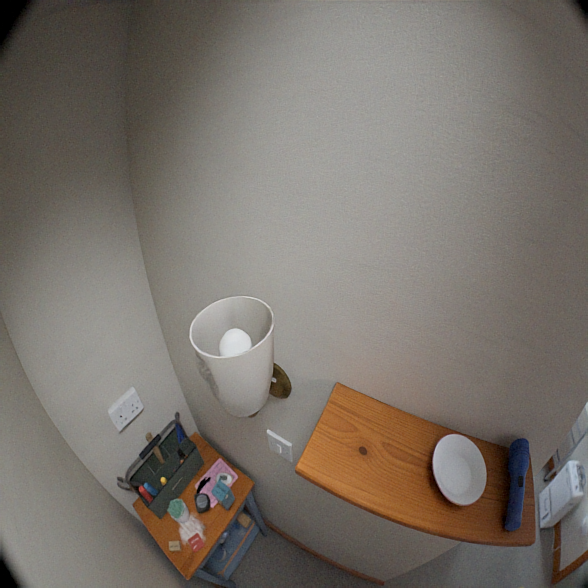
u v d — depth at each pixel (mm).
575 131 85
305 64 242
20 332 279
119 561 262
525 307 207
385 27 177
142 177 530
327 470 291
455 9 120
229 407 346
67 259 427
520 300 210
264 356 326
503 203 189
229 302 402
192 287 567
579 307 147
